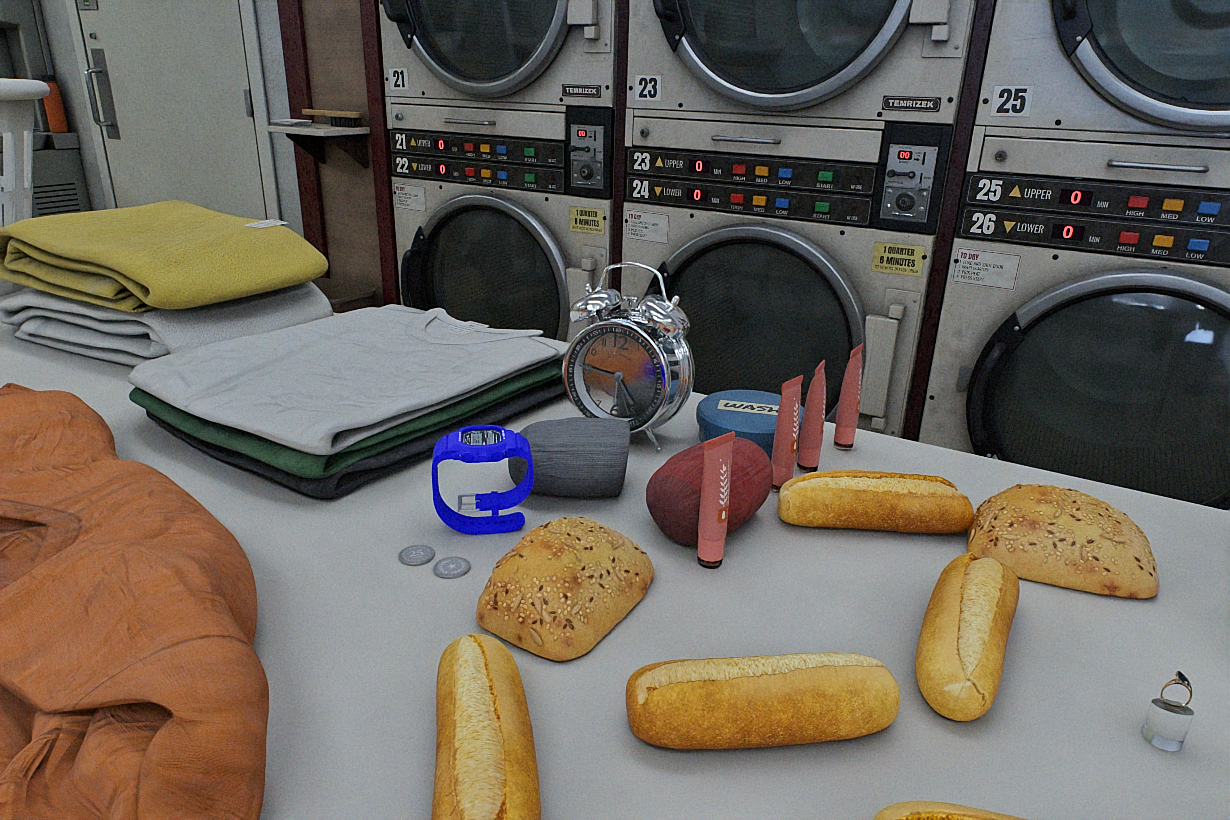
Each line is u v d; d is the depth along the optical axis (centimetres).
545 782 38.9
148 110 322.3
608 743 41.2
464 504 59.3
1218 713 44.2
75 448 61.1
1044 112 171.8
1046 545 55.2
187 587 40.1
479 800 33.6
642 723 39.8
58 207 353.2
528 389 80.6
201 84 302.1
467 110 244.5
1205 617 52.1
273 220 102.6
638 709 40.1
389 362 79.6
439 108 249.4
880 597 53.3
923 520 59.3
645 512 62.8
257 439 65.0
